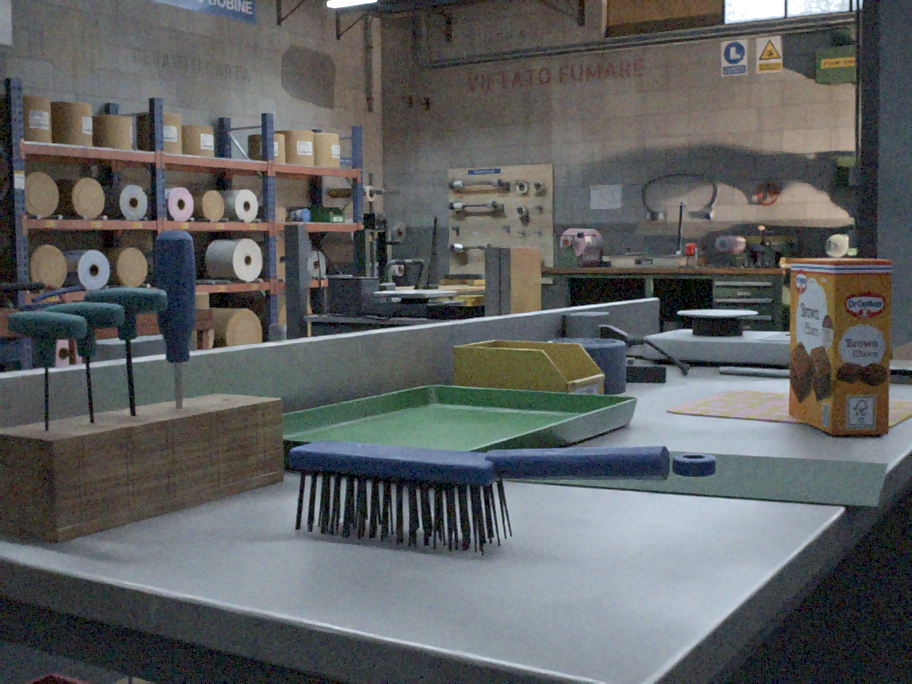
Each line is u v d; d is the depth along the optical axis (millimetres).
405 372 1408
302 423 1180
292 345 1220
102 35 8212
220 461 902
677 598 635
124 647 709
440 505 744
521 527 801
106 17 8241
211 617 638
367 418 1273
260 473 943
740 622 626
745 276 8650
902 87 4816
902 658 1439
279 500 896
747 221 9400
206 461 888
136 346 1938
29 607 756
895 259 4887
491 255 4875
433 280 11075
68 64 7962
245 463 927
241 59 9490
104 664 720
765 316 8569
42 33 7761
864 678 1467
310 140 9576
